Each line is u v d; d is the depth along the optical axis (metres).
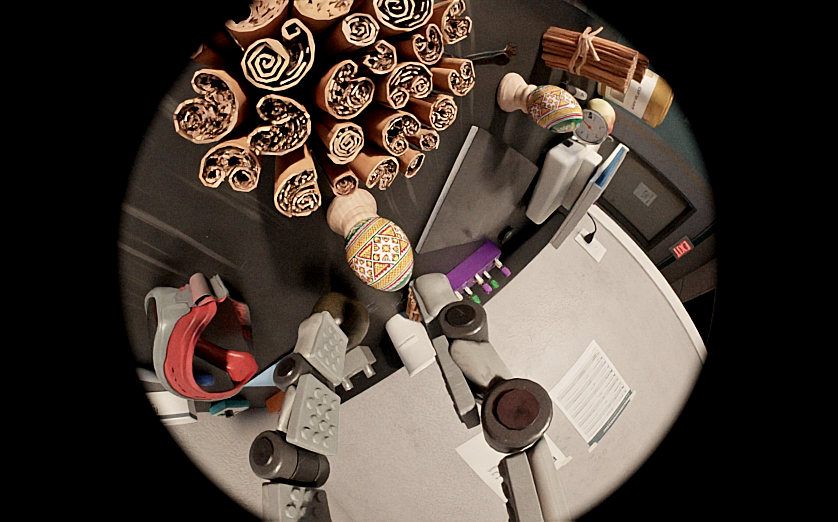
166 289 0.056
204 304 0.077
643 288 0.404
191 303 0.066
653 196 1.195
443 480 0.315
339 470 0.354
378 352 0.509
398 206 0.186
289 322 0.204
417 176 0.172
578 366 0.383
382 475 0.341
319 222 0.143
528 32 0.090
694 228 0.724
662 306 0.348
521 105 0.134
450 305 0.051
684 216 0.815
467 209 0.249
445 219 0.235
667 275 1.259
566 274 0.508
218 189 0.074
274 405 0.338
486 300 0.519
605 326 0.405
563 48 0.090
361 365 0.395
